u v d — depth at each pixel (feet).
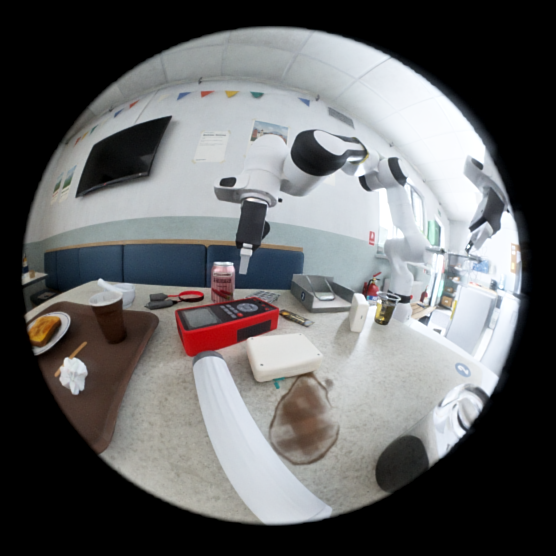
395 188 1.212
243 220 0.752
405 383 0.405
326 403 0.414
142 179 2.108
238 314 0.842
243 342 0.804
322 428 0.302
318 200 3.261
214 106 2.004
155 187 2.273
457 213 4.996
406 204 1.234
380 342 0.805
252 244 0.773
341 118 2.801
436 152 2.085
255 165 0.767
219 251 2.806
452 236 6.929
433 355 0.513
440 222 5.848
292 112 2.517
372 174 1.226
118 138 1.230
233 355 0.681
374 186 1.352
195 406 0.349
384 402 0.348
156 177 2.216
